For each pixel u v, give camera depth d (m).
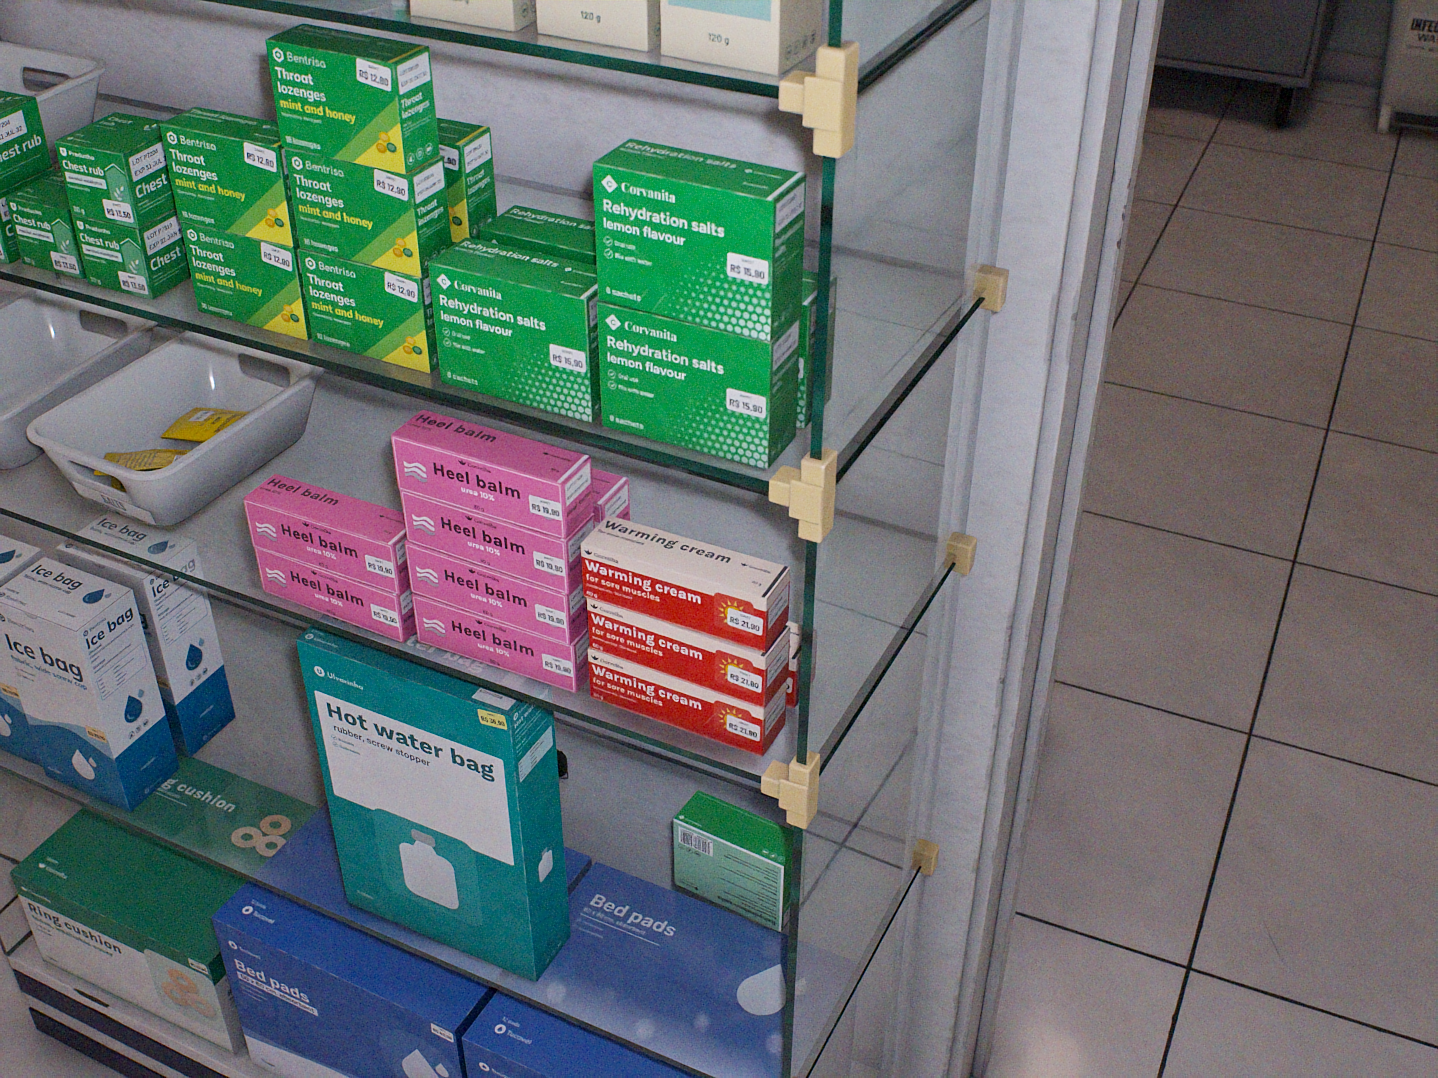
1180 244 3.179
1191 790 1.907
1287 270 3.086
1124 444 2.553
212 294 0.912
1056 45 0.925
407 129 0.790
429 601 0.967
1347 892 1.773
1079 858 1.816
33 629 1.196
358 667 1.039
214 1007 1.409
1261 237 3.211
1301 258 3.131
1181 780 1.921
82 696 1.216
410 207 0.810
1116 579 2.255
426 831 1.104
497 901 1.110
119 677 1.226
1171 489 2.446
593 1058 1.213
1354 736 1.986
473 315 0.821
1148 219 3.277
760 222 0.714
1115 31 0.918
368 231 0.832
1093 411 1.121
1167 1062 1.588
